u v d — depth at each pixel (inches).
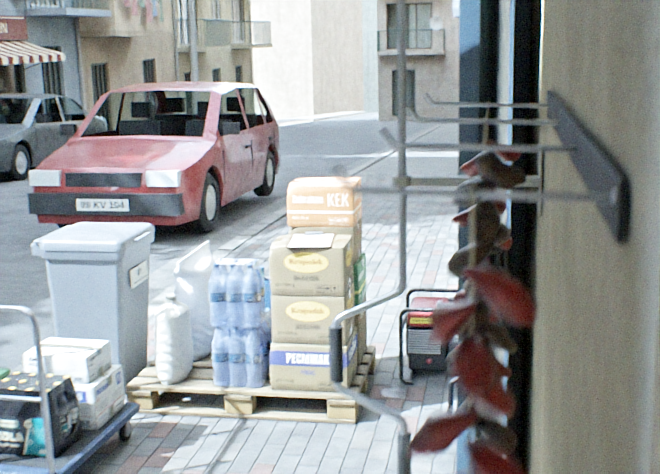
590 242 31.20
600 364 27.69
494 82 81.50
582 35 35.45
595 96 30.32
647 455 18.98
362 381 187.26
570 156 36.48
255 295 179.14
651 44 19.27
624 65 23.39
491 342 46.29
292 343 180.23
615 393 24.15
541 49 70.20
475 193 24.31
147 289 203.95
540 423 62.94
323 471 159.64
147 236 198.85
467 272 24.71
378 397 191.58
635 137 21.32
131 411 171.44
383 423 179.12
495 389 25.60
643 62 20.31
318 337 178.84
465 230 72.87
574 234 37.70
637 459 20.29
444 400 189.24
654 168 18.67
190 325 190.37
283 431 176.14
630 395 21.48
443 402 188.51
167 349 183.78
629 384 21.67
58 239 188.73
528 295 24.66
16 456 153.45
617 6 24.97
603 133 27.84
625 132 23.02
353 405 177.56
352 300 185.03
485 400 25.67
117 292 189.50
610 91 26.25
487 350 24.57
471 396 23.62
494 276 24.57
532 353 78.26
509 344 46.05
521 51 94.25
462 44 69.84
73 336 193.91
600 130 28.67
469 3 69.06
